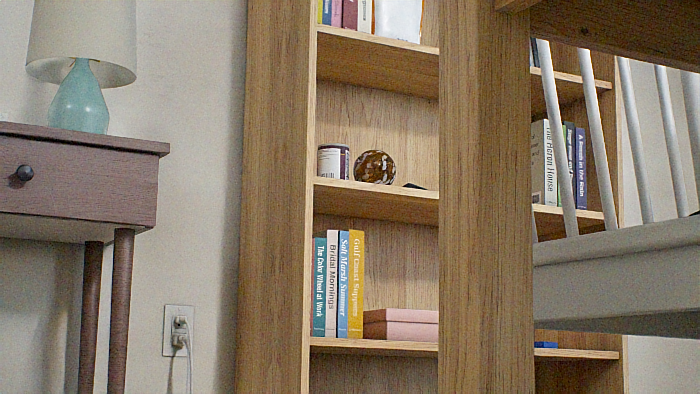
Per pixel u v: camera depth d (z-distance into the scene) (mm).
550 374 2896
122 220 2123
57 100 2244
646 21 1078
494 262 919
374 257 2762
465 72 955
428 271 2834
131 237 2175
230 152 2624
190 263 2533
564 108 2958
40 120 2413
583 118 2885
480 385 894
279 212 2415
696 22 1113
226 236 2587
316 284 2366
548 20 1016
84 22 2212
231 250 2587
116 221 2117
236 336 2554
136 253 2474
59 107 2231
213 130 2612
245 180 2603
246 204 2582
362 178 2483
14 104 2391
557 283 1038
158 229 2507
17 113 2391
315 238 2381
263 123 2543
